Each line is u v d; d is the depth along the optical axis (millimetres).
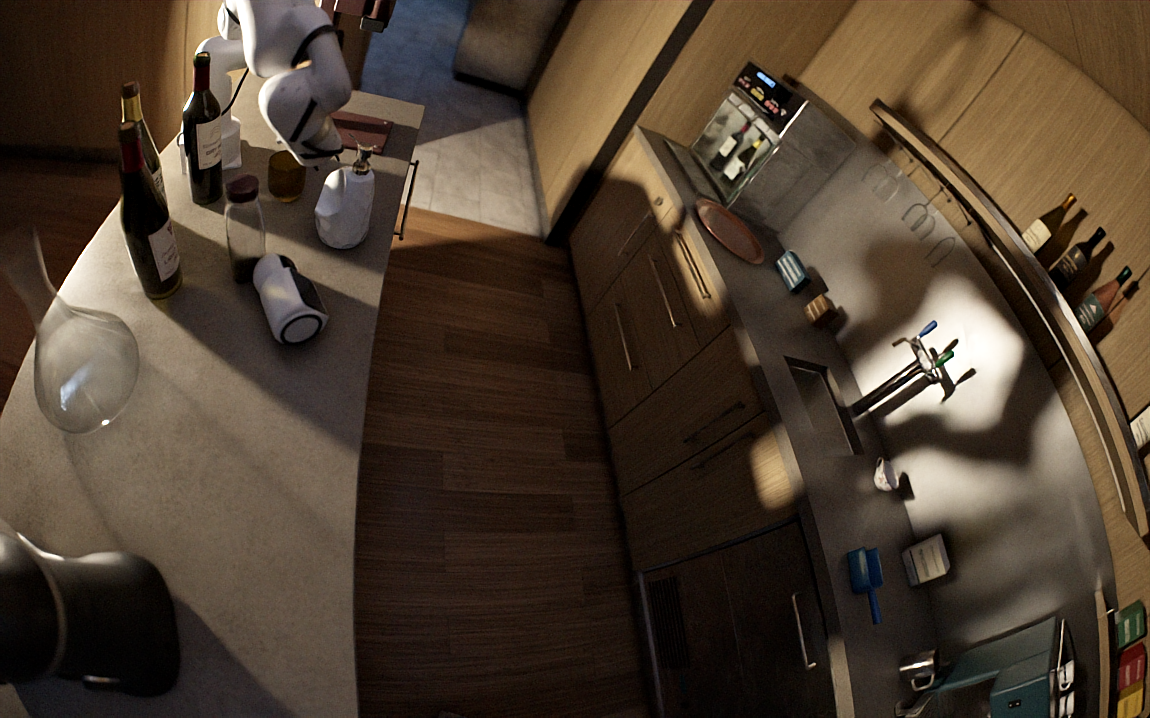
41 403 322
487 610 1262
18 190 1061
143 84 1244
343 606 416
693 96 1826
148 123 1417
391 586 1187
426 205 2331
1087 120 426
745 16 1462
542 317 2183
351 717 334
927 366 972
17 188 1059
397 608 1150
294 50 411
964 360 952
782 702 727
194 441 438
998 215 685
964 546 803
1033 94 613
